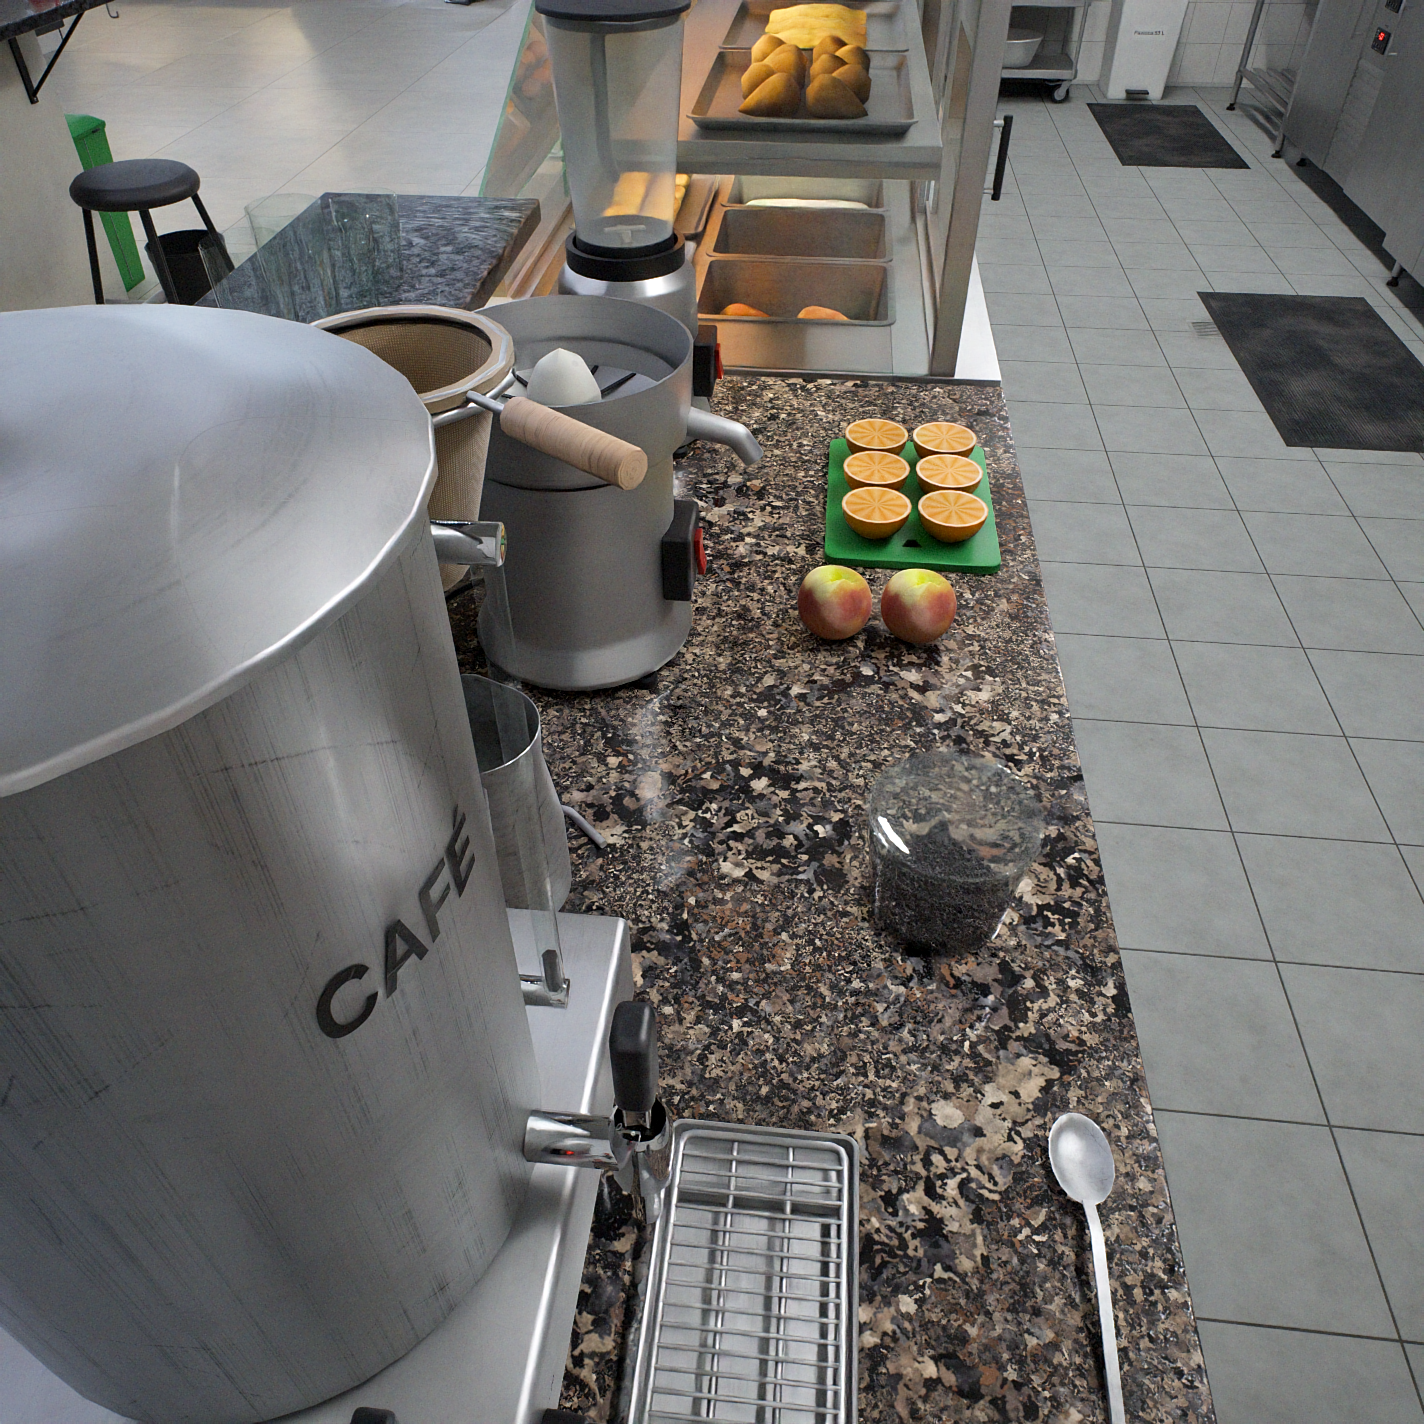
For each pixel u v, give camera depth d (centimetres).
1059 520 294.9
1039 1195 68.8
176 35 773.1
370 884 29.9
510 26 790.8
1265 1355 143.6
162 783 23.1
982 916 83.3
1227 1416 138.4
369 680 27.3
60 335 30.7
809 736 100.2
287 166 538.7
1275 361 366.6
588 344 102.1
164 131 587.1
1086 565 279.0
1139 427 333.8
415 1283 41.3
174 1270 33.2
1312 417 336.8
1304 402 344.3
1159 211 482.3
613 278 125.1
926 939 81.0
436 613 31.3
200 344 30.6
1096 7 629.0
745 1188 67.6
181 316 33.5
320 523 25.8
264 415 28.1
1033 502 301.8
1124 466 316.3
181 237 382.1
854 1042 76.8
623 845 90.5
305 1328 38.4
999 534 125.1
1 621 22.0
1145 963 189.2
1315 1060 175.3
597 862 89.2
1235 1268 151.7
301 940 28.4
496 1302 45.4
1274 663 249.5
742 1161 70.1
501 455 87.4
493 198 143.1
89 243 294.6
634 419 86.7
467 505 62.4
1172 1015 181.5
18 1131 27.1
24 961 23.7
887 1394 60.6
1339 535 288.8
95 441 26.0
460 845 34.8
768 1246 66.1
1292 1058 175.6
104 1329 35.1
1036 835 91.1
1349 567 277.8
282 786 25.7
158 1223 31.4
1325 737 231.2
